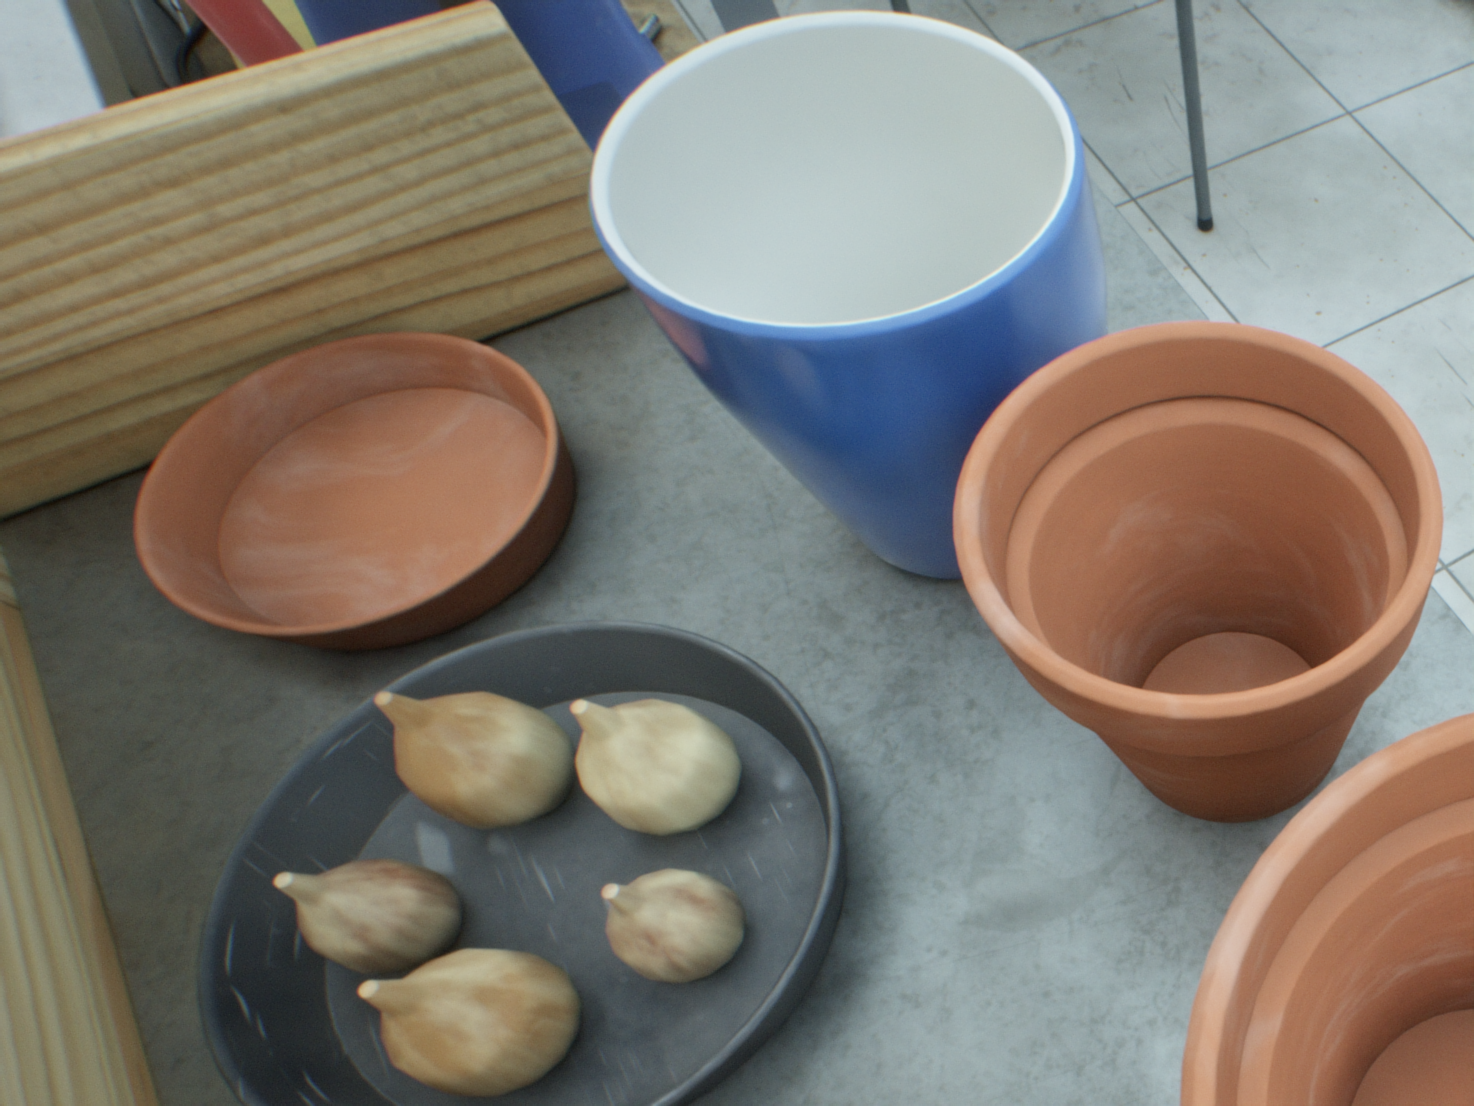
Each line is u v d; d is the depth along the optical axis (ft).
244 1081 0.836
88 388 1.078
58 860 0.962
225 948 0.882
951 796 1.068
